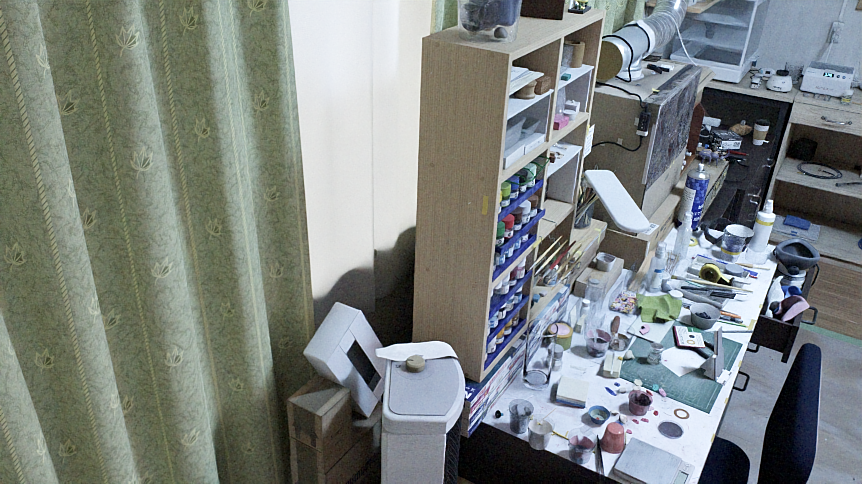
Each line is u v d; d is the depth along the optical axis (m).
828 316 3.135
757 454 2.390
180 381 1.104
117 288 1.021
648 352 1.695
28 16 0.750
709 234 2.140
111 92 0.881
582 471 1.382
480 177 1.236
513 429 1.452
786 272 2.097
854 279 3.424
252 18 1.082
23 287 0.891
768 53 3.753
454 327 1.408
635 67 1.986
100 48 0.860
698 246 2.171
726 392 1.584
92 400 0.970
